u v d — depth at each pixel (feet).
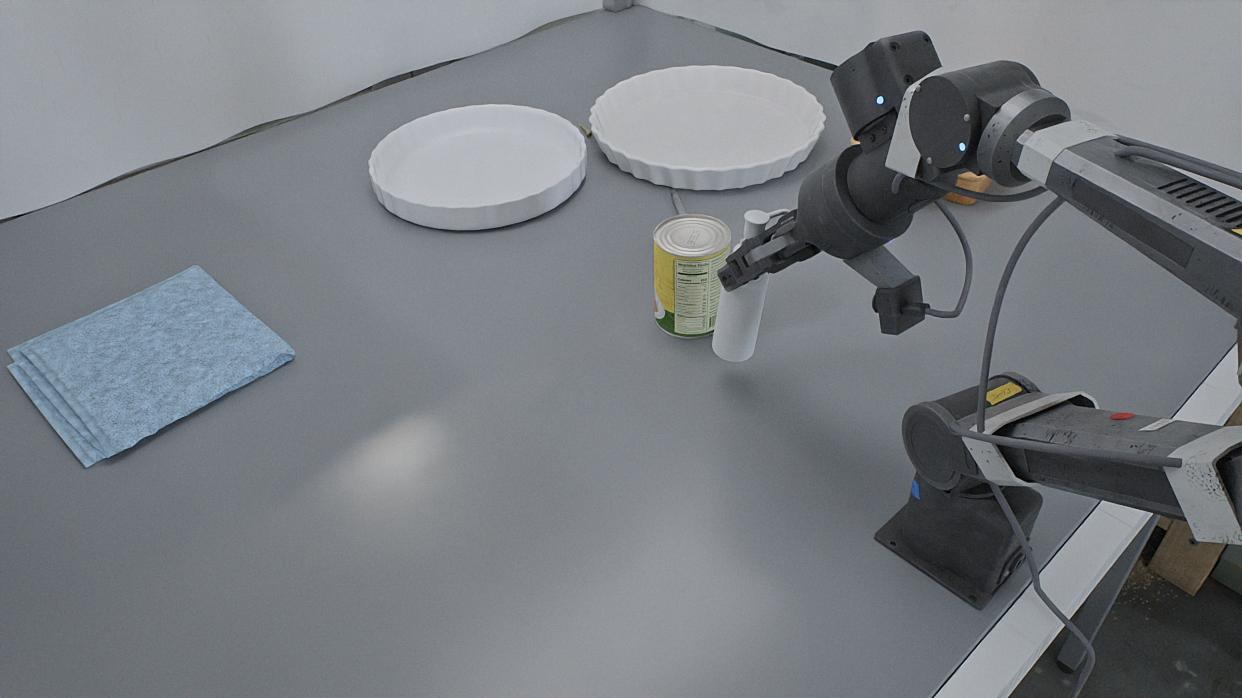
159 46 3.873
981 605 2.192
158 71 3.916
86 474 2.633
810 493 2.497
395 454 2.658
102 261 3.496
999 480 1.885
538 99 4.502
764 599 2.240
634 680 2.084
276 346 2.968
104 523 2.490
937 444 2.032
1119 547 2.419
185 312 3.149
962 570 2.237
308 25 4.286
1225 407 2.719
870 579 2.276
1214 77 3.428
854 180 2.086
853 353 2.946
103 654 2.176
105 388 2.853
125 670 2.142
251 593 2.299
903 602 2.221
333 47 4.435
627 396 2.820
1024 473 1.858
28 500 2.562
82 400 2.812
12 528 2.485
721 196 3.731
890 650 2.123
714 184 3.709
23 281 3.407
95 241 3.609
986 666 2.095
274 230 3.632
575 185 3.732
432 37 4.794
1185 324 3.009
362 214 3.707
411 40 4.730
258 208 3.769
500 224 3.551
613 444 2.663
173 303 3.192
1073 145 1.584
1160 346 2.927
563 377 2.898
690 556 2.346
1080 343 2.950
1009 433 1.862
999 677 2.073
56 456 2.693
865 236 2.119
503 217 3.535
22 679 2.131
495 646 2.162
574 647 2.154
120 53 3.796
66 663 2.160
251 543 2.421
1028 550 2.027
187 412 2.780
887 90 1.958
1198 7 3.380
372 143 4.190
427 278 3.343
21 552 2.421
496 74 4.754
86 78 3.763
